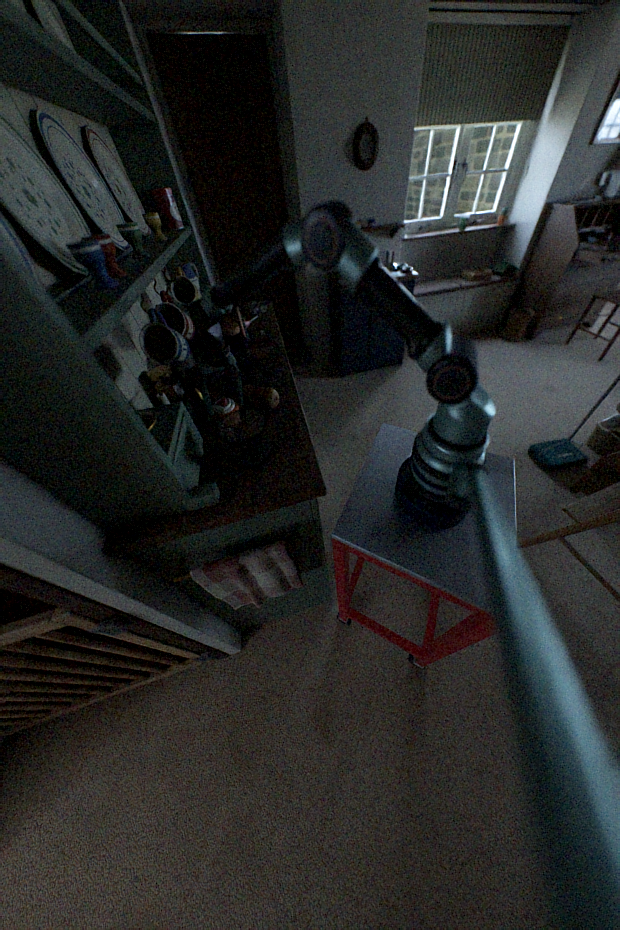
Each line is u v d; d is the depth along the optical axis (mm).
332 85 1559
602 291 2629
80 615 525
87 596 489
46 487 406
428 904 703
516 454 1743
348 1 1387
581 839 63
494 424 1951
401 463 664
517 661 106
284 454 629
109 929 705
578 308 2690
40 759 924
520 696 96
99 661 722
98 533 493
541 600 1166
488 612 447
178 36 1559
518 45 1891
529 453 1727
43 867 775
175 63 1615
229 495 556
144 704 1006
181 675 1059
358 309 2100
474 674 1011
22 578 399
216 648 970
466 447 430
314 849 770
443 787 833
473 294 2691
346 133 1707
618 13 1698
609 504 1111
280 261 372
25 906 734
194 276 1122
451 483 415
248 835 793
